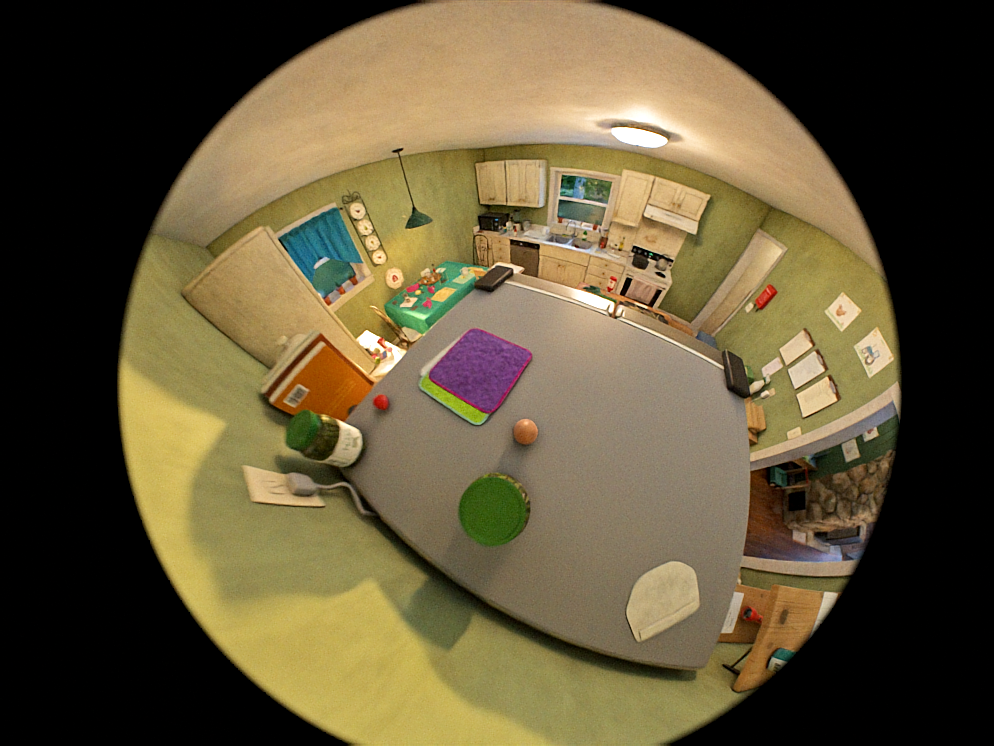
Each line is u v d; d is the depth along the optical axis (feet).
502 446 1.097
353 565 0.520
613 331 1.560
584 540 0.808
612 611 0.595
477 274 7.339
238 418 0.589
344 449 0.904
